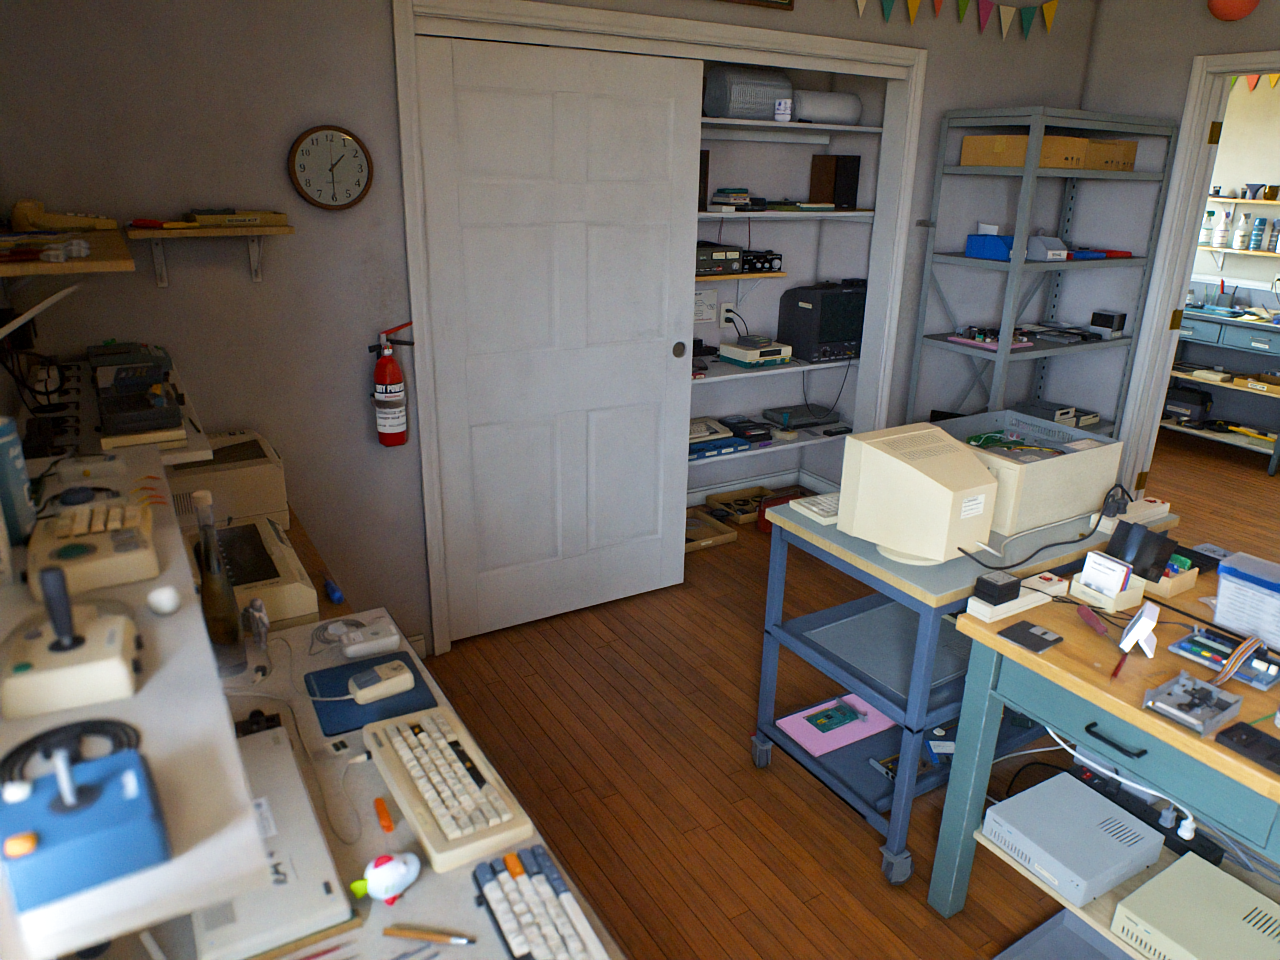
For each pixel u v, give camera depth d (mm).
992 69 3613
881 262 3687
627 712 2775
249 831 645
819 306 3936
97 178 2170
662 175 3016
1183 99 3582
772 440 4130
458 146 2635
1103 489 2273
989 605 1784
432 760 1322
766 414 4450
